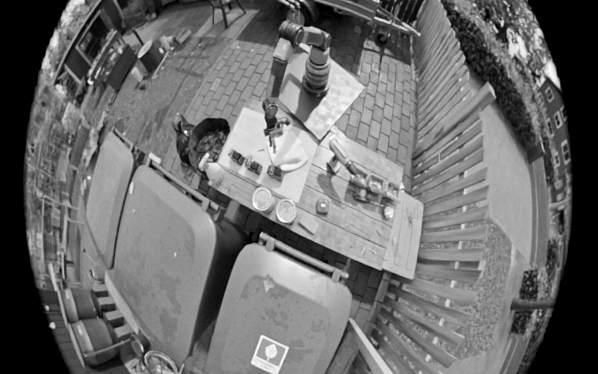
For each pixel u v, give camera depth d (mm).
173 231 685
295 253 736
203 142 1578
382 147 1903
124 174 762
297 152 1024
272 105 692
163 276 637
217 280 894
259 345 594
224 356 580
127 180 771
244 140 1099
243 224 1737
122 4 2568
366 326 1507
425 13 1828
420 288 1045
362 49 2245
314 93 1094
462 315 535
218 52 2264
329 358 607
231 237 1027
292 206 904
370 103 2027
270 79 639
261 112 1143
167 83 2184
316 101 1119
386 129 1952
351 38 2299
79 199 1764
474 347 1208
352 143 1095
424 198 1403
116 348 863
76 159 1828
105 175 747
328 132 1110
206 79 2139
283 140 1092
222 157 1077
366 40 2306
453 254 817
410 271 1140
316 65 921
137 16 2751
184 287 635
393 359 931
